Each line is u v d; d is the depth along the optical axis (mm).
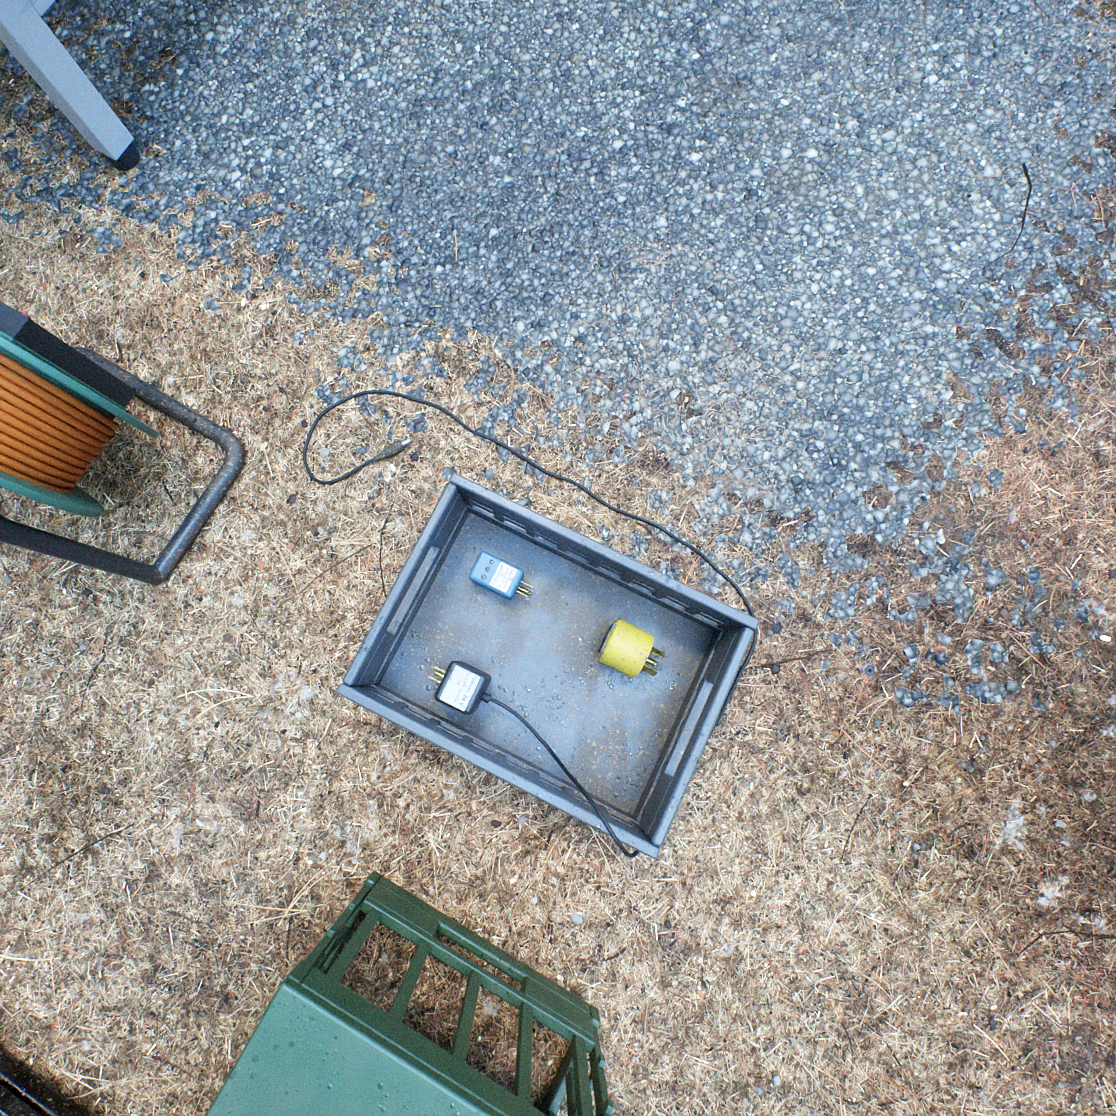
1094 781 728
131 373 802
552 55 895
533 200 856
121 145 834
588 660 740
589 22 904
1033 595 764
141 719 741
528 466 793
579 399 808
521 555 762
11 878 711
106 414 626
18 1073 659
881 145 870
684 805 724
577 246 844
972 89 885
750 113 878
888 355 817
